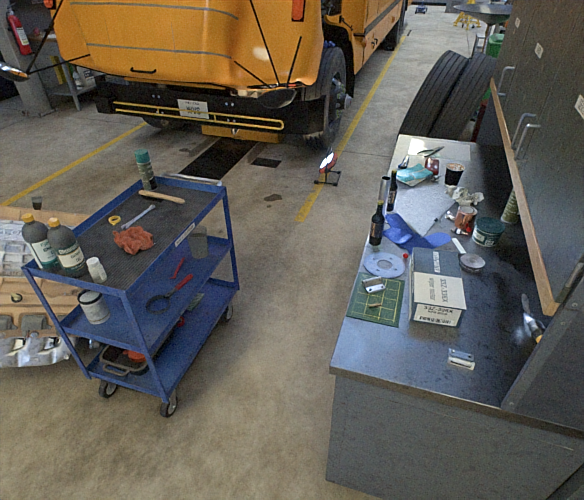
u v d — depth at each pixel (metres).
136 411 1.979
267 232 3.205
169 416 1.933
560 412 0.998
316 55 3.068
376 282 1.428
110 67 3.024
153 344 1.611
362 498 1.672
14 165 4.158
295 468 1.767
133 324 1.481
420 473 1.432
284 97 2.487
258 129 3.577
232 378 2.130
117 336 1.689
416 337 1.250
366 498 1.672
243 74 3.029
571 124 0.911
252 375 2.146
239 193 3.704
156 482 1.719
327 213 3.433
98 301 1.684
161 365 1.967
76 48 3.355
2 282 1.807
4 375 2.141
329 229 3.241
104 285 1.456
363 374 1.146
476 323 1.297
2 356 1.884
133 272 1.514
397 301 1.372
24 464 1.777
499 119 1.757
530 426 1.066
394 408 1.232
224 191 1.968
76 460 1.791
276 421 1.940
